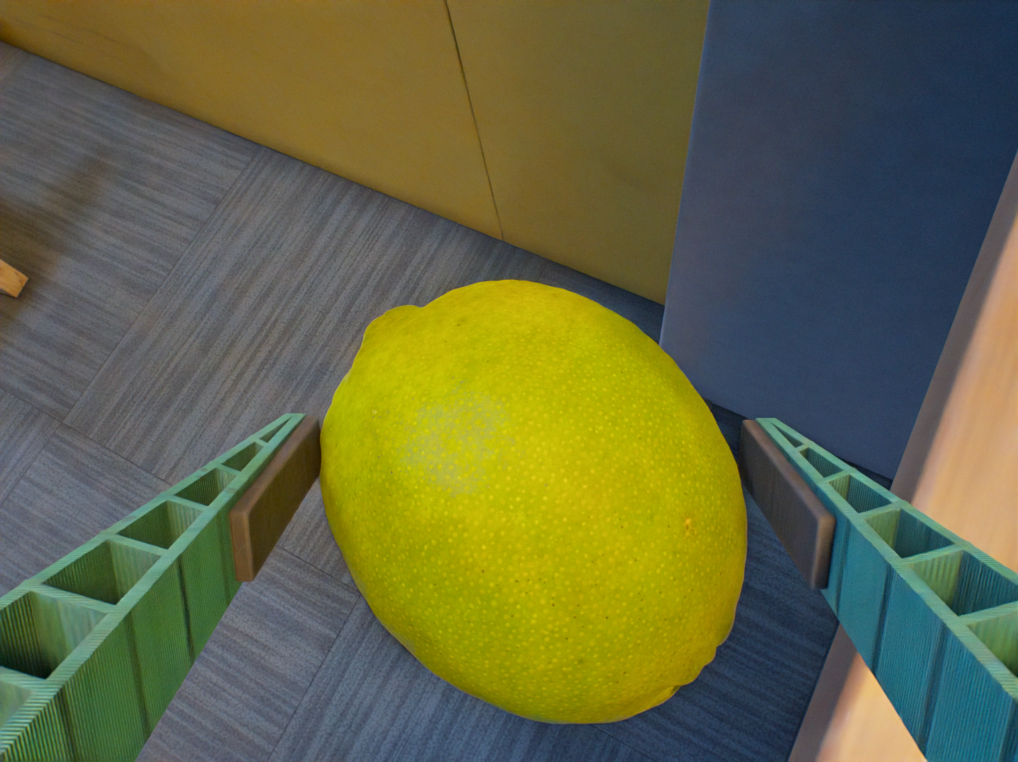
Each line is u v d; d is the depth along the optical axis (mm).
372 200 1133
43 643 69
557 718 99
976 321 199
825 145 487
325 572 942
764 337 745
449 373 95
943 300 565
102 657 60
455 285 1065
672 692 106
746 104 488
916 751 163
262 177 1172
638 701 100
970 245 502
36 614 68
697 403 107
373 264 1093
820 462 100
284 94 1008
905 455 208
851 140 473
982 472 182
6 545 1005
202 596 79
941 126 432
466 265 1074
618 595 89
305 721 883
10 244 1184
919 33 389
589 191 858
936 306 575
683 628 94
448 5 699
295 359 1053
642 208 837
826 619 856
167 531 86
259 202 1156
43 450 1049
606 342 101
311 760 867
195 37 988
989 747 57
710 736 828
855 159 485
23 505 1023
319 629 918
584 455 90
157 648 69
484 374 94
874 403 754
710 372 878
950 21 375
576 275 1048
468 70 770
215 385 1053
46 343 1111
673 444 96
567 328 101
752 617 865
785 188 541
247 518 86
